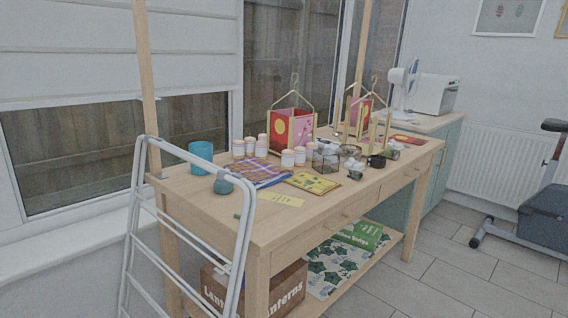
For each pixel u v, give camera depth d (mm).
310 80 4129
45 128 2169
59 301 1075
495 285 1881
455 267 2014
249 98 3445
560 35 2133
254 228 854
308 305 1413
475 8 2422
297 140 1320
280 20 3461
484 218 2619
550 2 2142
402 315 1633
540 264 2092
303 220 905
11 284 958
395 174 1330
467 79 2565
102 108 2399
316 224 1020
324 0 3888
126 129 2573
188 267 1458
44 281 1023
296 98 3968
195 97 2955
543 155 2277
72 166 2360
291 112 1442
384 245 1861
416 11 2698
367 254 1770
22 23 901
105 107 2407
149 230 1253
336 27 4211
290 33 3627
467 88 2580
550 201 2027
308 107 4258
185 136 2945
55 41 966
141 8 947
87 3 991
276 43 3512
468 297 1778
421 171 1698
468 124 2550
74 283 1095
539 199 2062
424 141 1704
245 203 734
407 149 1576
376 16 2841
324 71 4287
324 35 4083
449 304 1721
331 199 1034
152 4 1131
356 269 1648
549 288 1883
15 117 2036
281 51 3594
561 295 1835
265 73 3516
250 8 3130
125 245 1139
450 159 2532
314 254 1744
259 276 864
